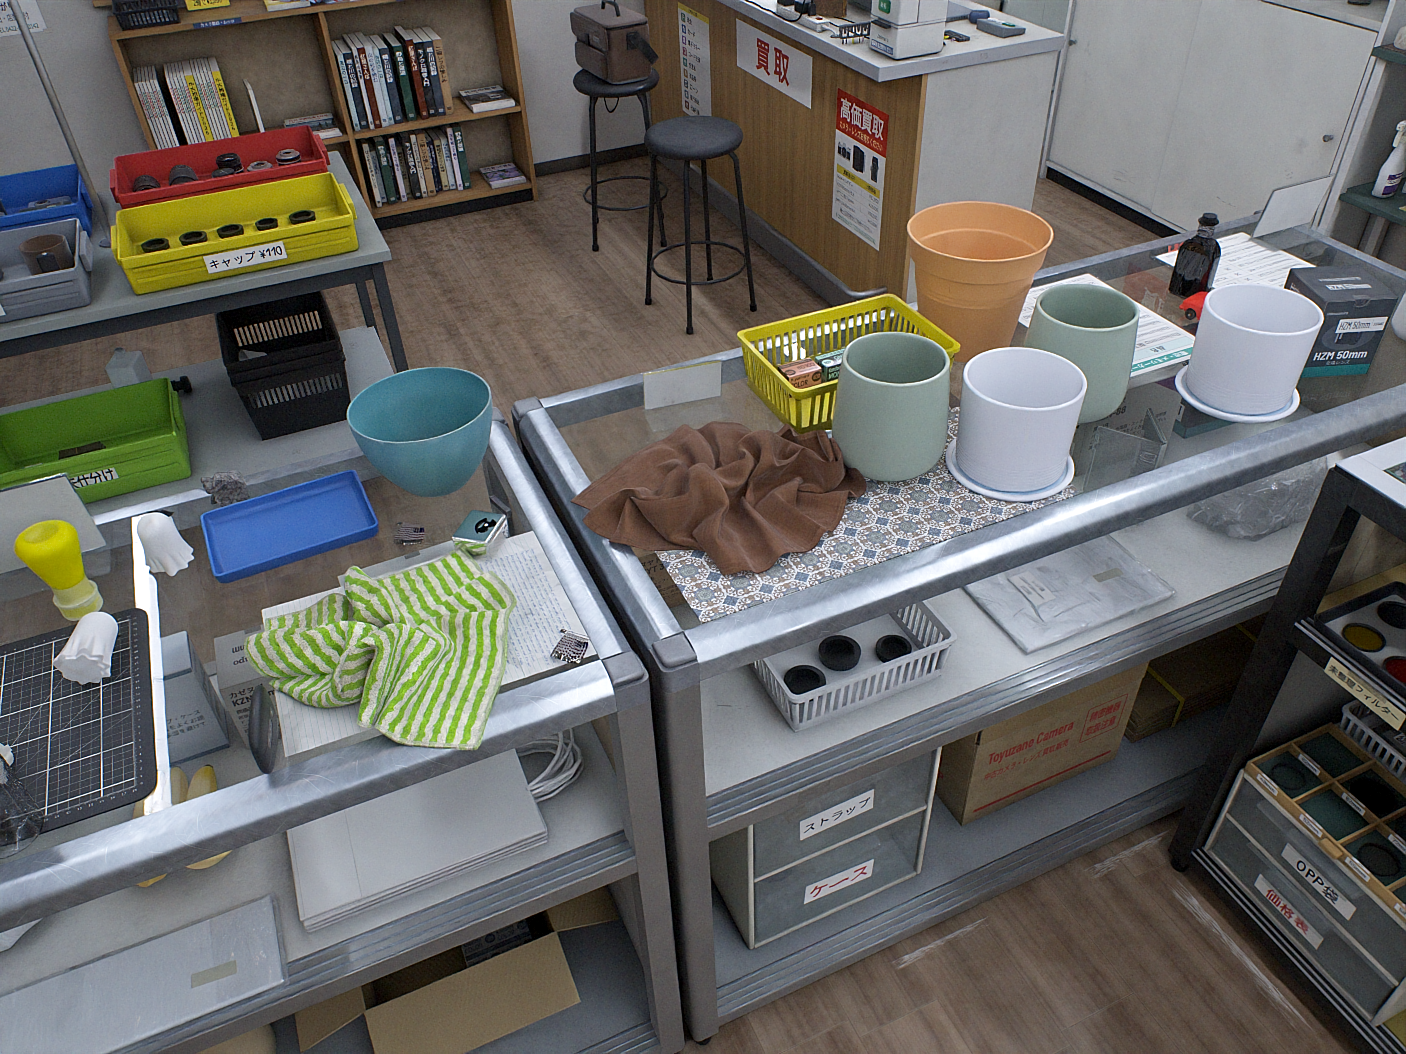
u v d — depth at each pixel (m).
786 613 1.199
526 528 1.377
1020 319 1.709
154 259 2.282
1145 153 3.993
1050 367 1.363
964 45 2.913
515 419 1.552
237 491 1.382
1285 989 1.774
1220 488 1.402
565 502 1.393
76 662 1.116
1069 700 1.831
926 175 3.048
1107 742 1.996
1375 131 3.264
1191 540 1.760
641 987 1.725
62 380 3.467
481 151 4.553
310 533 1.332
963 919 1.892
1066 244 4.024
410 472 1.311
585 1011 1.697
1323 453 1.462
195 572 2.696
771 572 1.252
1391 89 3.185
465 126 4.464
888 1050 1.718
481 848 1.303
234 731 1.504
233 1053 1.547
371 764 1.055
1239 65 3.499
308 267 2.410
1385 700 1.414
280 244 2.376
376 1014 1.548
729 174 4.184
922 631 1.616
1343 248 1.871
